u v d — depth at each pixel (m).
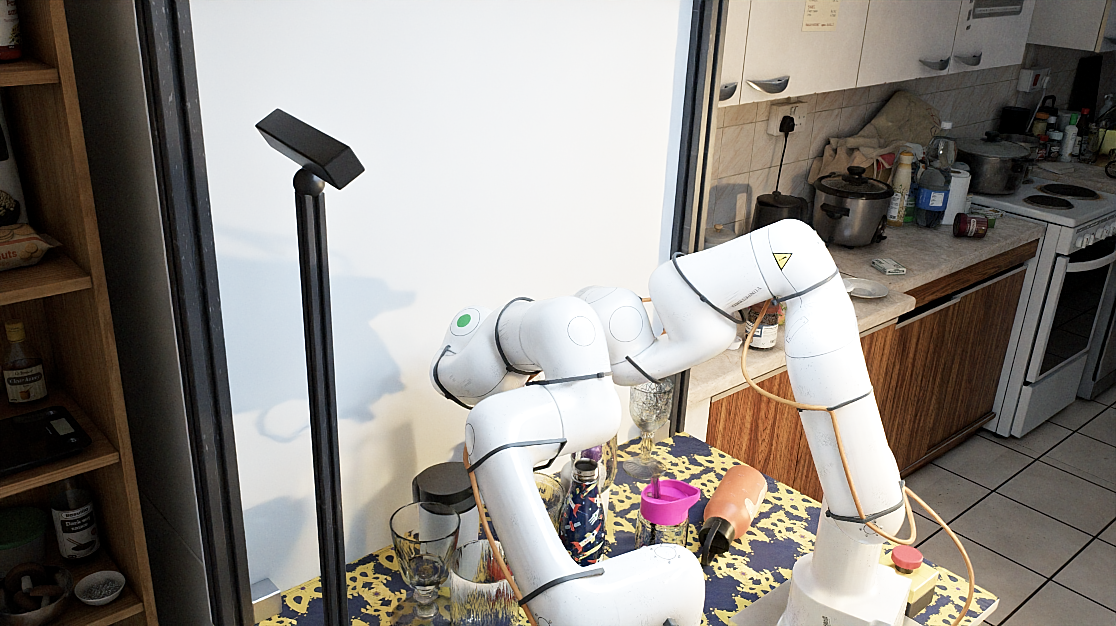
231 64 1.033
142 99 1.364
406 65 1.176
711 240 2.588
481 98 1.267
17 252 1.405
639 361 1.150
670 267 1.119
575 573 0.886
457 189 1.289
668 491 1.333
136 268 1.565
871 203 2.902
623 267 1.565
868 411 1.012
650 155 1.522
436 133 1.238
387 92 1.171
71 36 1.538
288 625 1.251
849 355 0.998
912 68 2.788
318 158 0.772
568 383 1.002
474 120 1.271
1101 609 2.785
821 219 2.983
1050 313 3.414
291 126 0.845
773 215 2.633
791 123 2.919
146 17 0.934
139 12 0.944
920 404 3.142
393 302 1.278
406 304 1.294
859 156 3.079
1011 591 2.843
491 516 0.947
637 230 1.559
